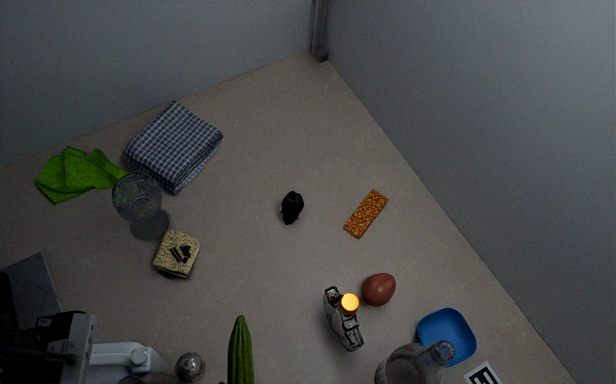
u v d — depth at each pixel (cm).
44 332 68.6
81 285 98.6
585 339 86.7
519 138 80.3
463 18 80.1
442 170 104.5
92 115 112.1
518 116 78.4
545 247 85.8
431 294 101.2
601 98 64.0
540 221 84.2
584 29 62.0
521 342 97.4
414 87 100.7
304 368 93.1
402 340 96.5
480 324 98.8
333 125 120.6
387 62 105.8
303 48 131.4
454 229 108.6
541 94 72.4
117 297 97.8
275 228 106.6
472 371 94.3
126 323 95.5
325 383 92.0
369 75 115.0
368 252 105.0
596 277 78.1
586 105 66.5
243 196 110.0
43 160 112.0
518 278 96.7
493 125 84.5
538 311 95.4
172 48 108.4
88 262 101.0
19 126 104.1
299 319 97.5
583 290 82.0
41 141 110.5
